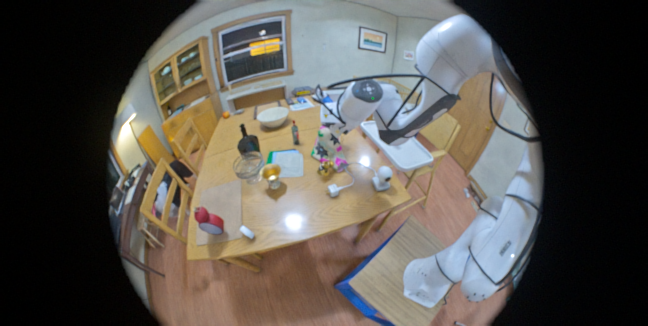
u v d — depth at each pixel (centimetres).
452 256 24.0
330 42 194.0
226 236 49.8
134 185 63.8
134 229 62.7
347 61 232.1
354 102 30.5
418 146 88.3
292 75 226.1
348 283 42.2
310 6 125.1
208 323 57.0
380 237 126.5
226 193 63.3
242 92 191.7
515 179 8.5
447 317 60.4
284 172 72.0
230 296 84.1
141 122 88.3
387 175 59.7
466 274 14.1
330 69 237.8
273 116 106.5
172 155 201.1
